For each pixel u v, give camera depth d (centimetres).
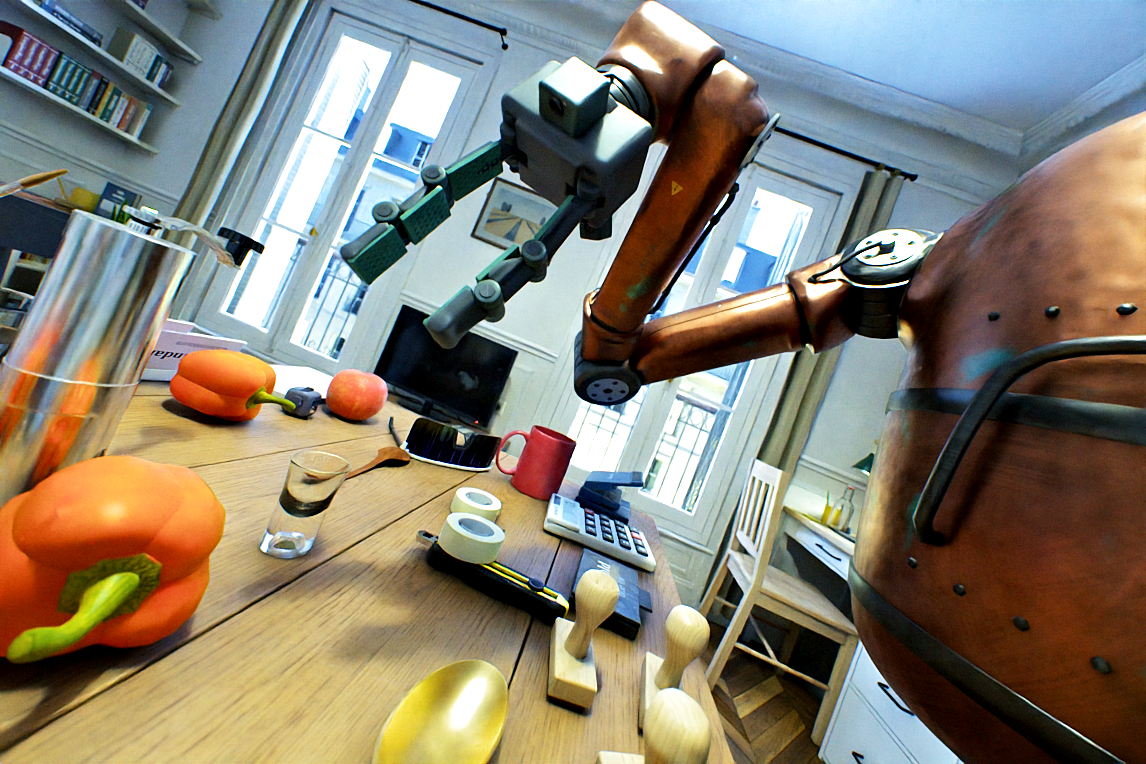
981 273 31.3
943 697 25.7
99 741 14.4
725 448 221.3
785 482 157.5
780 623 205.9
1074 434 22.7
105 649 17.4
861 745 119.8
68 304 20.3
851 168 224.9
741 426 221.7
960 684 24.6
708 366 53.4
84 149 231.1
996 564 24.3
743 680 169.4
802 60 202.6
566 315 227.2
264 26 235.9
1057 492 22.7
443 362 204.5
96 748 14.2
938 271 37.1
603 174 24.6
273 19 233.0
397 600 27.4
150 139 246.7
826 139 224.5
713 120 29.1
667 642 27.0
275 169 244.9
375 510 37.7
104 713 15.3
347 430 55.4
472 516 36.8
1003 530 24.3
